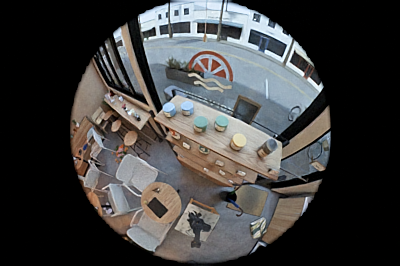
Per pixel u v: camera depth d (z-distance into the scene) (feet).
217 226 4.565
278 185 4.936
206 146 1.883
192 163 4.734
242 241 3.715
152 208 3.245
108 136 7.519
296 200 3.272
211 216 3.386
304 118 1.384
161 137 7.731
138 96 4.904
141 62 2.451
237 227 4.425
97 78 5.116
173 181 6.109
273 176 1.558
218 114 2.279
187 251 3.385
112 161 6.340
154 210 3.209
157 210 3.228
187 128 2.069
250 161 1.737
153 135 7.795
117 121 5.870
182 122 2.141
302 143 1.649
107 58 3.068
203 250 3.479
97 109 6.562
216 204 5.399
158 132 7.644
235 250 3.306
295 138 1.718
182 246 3.619
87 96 4.841
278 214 3.970
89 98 5.155
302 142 1.632
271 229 3.449
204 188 5.954
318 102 0.936
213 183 6.130
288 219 2.834
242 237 3.917
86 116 5.428
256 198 5.423
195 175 6.385
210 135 2.001
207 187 5.991
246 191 5.751
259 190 5.706
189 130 2.047
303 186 2.944
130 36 1.538
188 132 2.023
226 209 5.197
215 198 5.611
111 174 5.760
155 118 2.185
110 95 5.912
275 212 4.390
